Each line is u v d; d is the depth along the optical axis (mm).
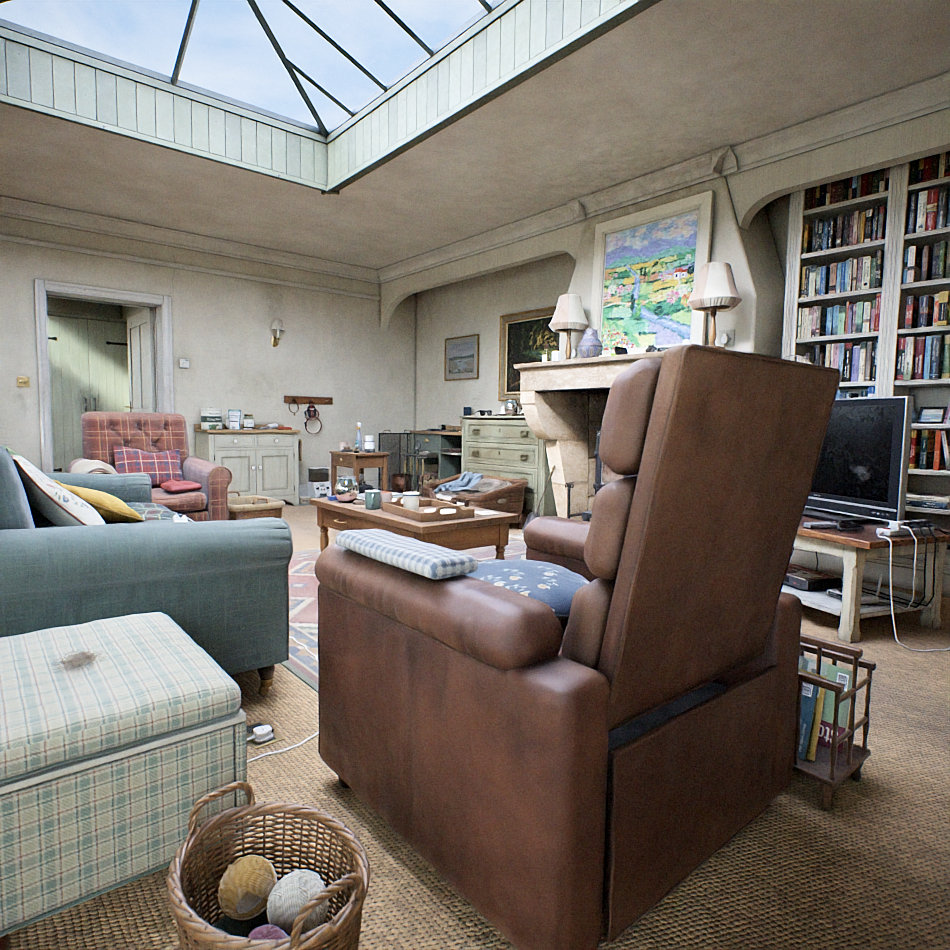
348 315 7180
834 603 2776
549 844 927
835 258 3887
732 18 2673
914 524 2689
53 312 7046
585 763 932
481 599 1060
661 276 4386
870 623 2875
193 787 1142
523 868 968
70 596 1594
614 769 988
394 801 1262
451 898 1181
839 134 3510
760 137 3761
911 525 2657
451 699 1091
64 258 5381
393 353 7612
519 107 3459
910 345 3461
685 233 4241
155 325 6085
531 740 946
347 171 4432
